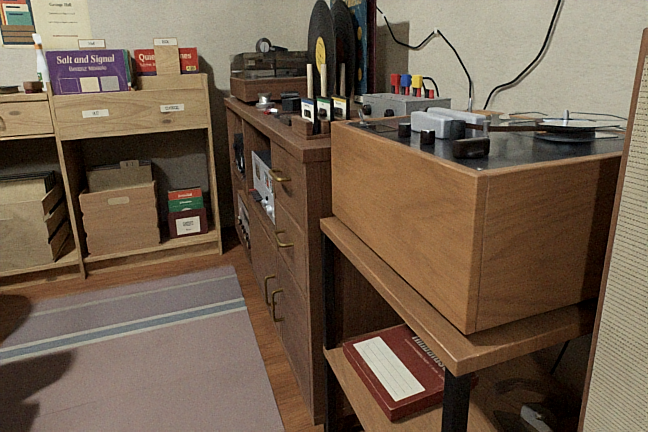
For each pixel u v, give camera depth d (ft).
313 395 3.320
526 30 3.037
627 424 1.324
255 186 5.315
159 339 5.243
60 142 6.244
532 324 1.669
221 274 6.798
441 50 4.018
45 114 6.096
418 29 4.348
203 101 6.794
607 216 1.653
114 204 6.782
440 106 3.214
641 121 1.186
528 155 1.664
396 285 1.990
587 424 1.462
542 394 2.575
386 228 2.064
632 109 1.265
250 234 5.720
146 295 6.253
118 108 6.399
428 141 1.907
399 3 4.645
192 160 8.275
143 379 4.584
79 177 7.131
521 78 3.129
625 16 2.377
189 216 7.424
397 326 3.276
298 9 8.183
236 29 7.978
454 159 1.637
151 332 5.385
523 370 2.774
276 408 4.147
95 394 4.397
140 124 6.556
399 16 4.674
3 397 4.409
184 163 8.236
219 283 6.524
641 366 1.261
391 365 2.719
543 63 2.929
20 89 7.050
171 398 4.311
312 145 2.872
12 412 4.212
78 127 6.277
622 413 1.335
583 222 1.614
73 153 6.905
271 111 4.521
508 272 1.541
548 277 1.620
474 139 1.655
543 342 1.621
